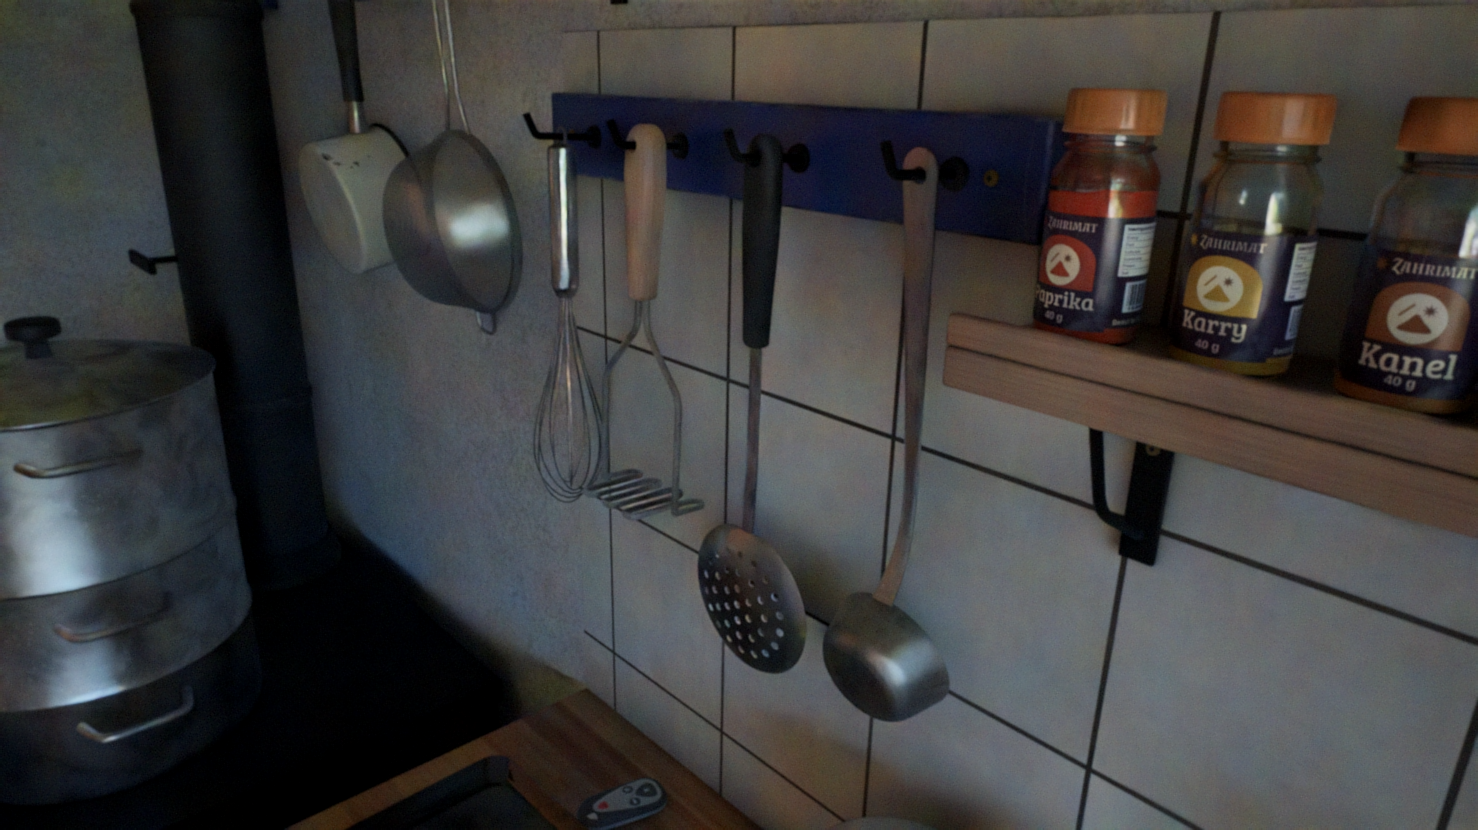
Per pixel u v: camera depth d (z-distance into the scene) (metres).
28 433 0.732
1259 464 0.320
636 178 0.619
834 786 0.693
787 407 0.647
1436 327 0.313
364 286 1.170
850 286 0.584
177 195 1.035
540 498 0.949
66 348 0.857
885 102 0.537
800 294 0.616
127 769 0.843
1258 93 0.336
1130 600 0.489
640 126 0.614
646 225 0.627
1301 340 0.405
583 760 0.845
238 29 1.007
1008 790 0.574
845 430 0.612
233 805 0.845
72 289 1.416
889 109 0.515
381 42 1.000
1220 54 0.405
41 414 0.741
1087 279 0.390
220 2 0.986
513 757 0.847
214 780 0.862
